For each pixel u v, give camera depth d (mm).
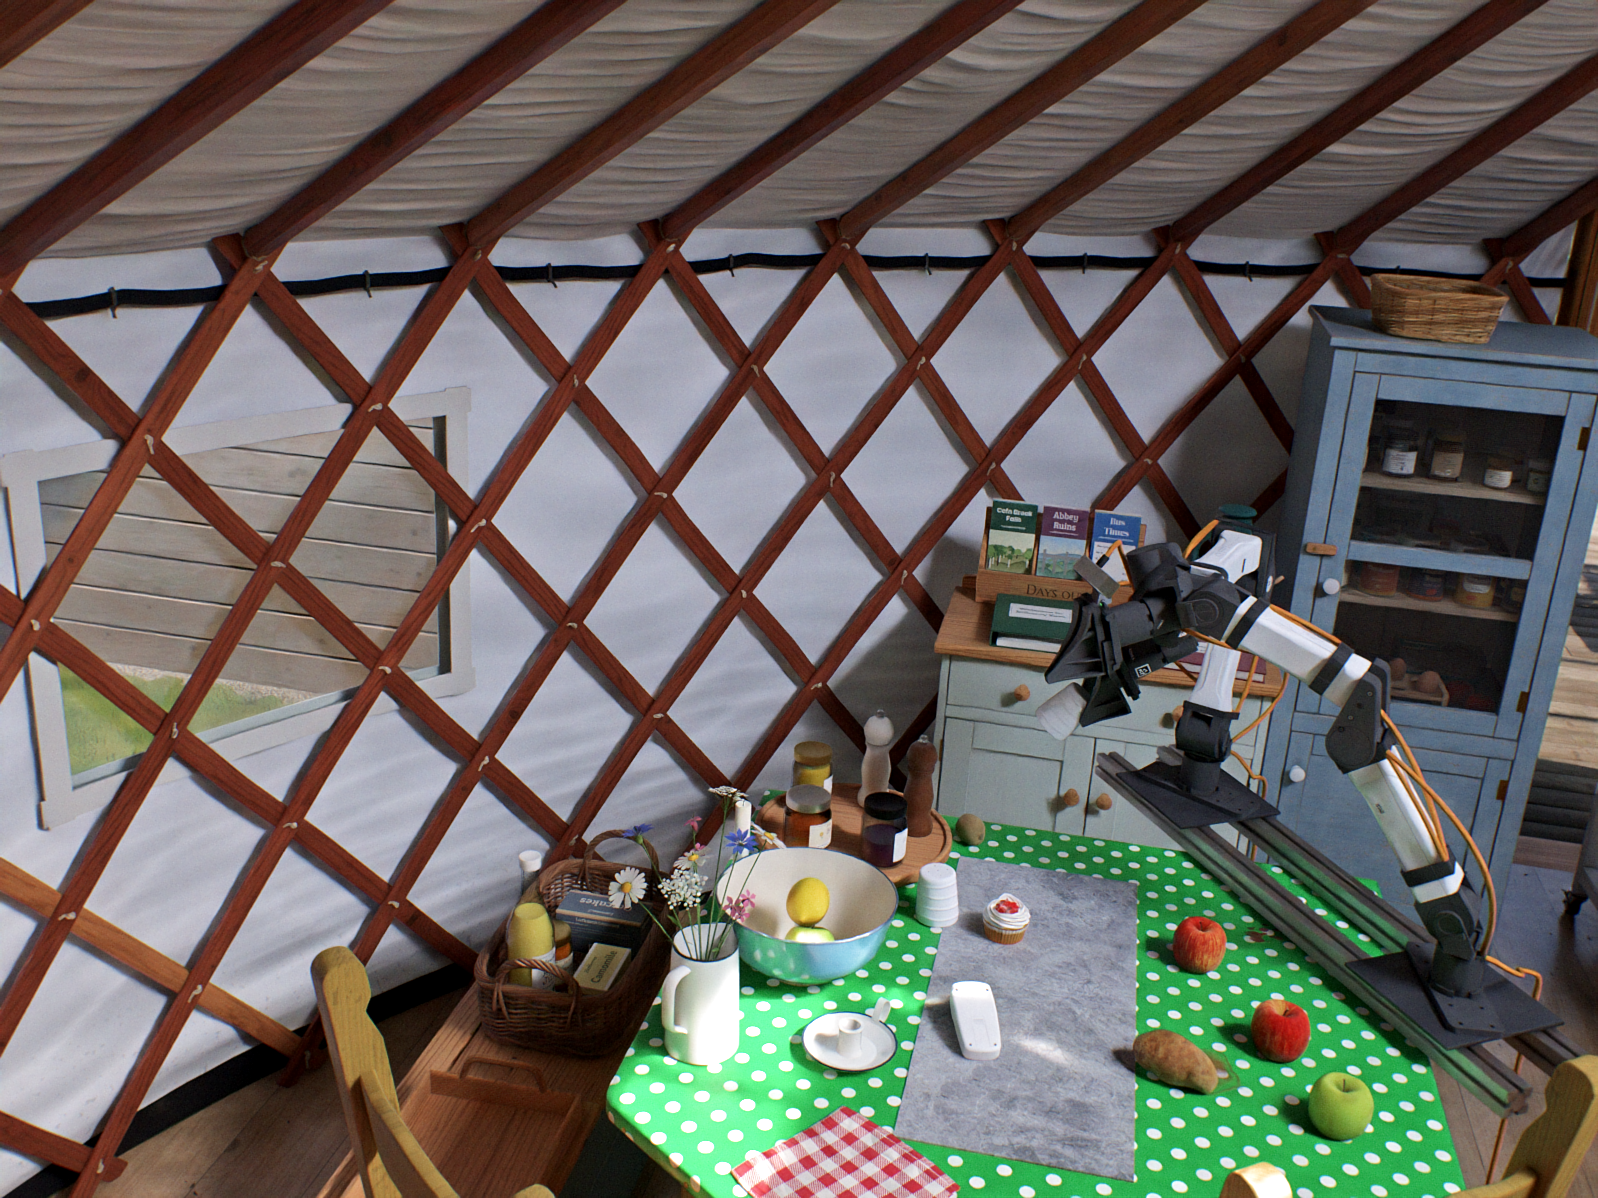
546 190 2476
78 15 1452
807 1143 1725
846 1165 1703
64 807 2426
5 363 2201
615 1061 2332
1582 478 3067
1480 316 3032
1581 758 4715
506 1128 2166
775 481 3335
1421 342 3046
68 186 1914
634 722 3323
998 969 2092
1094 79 2575
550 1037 2321
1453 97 2778
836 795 2476
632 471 3084
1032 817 3232
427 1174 1338
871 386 3379
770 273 3166
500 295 2781
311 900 2893
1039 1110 1815
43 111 1650
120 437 2354
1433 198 3336
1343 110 2807
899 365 3392
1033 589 3330
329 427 2638
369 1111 1486
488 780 3122
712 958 1913
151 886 2619
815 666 3546
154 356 2386
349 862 2891
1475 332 3053
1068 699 2272
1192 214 3360
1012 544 3353
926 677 3705
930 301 3374
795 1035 1929
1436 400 3080
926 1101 1818
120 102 1704
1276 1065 1929
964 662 3145
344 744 2796
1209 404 3683
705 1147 1724
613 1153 2469
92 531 2316
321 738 2825
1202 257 3555
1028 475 3622
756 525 3345
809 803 2259
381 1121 1414
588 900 2601
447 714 2966
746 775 3483
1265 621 2010
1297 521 3328
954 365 3450
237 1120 2814
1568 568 3128
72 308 2237
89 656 2376
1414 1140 1807
